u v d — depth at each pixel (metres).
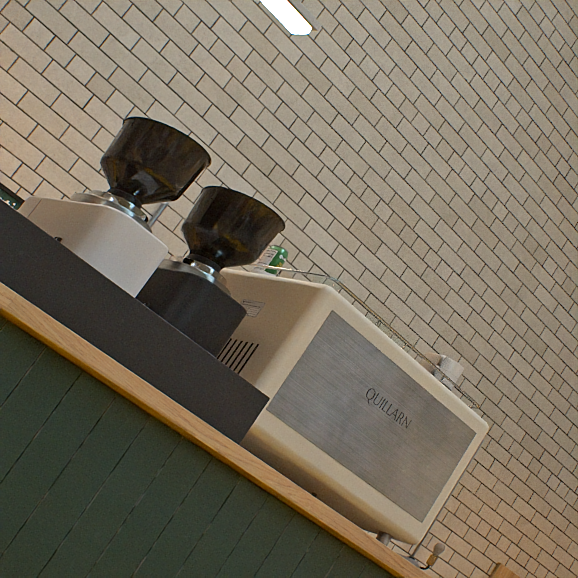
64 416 2.565
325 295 3.077
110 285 2.557
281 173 6.524
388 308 7.200
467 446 3.513
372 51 6.795
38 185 5.628
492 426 7.983
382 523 3.362
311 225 6.717
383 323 3.276
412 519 3.416
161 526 2.773
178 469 2.778
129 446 2.684
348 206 6.868
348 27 6.657
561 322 8.269
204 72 6.108
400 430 3.324
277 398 3.024
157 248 2.809
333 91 6.662
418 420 3.363
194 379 2.736
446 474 3.474
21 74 5.486
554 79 7.817
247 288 3.203
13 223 2.394
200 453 2.811
